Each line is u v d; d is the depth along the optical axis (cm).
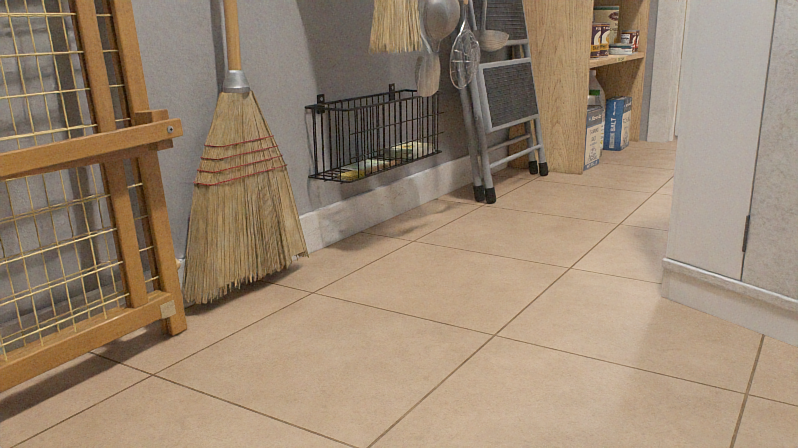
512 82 209.3
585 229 173.5
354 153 169.2
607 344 112.5
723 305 120.7
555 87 231.1
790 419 91.1
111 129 102.3
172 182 123.4
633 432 88.6
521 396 97.3
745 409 93.5
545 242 163.8
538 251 157.5
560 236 168.1
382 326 119.9
